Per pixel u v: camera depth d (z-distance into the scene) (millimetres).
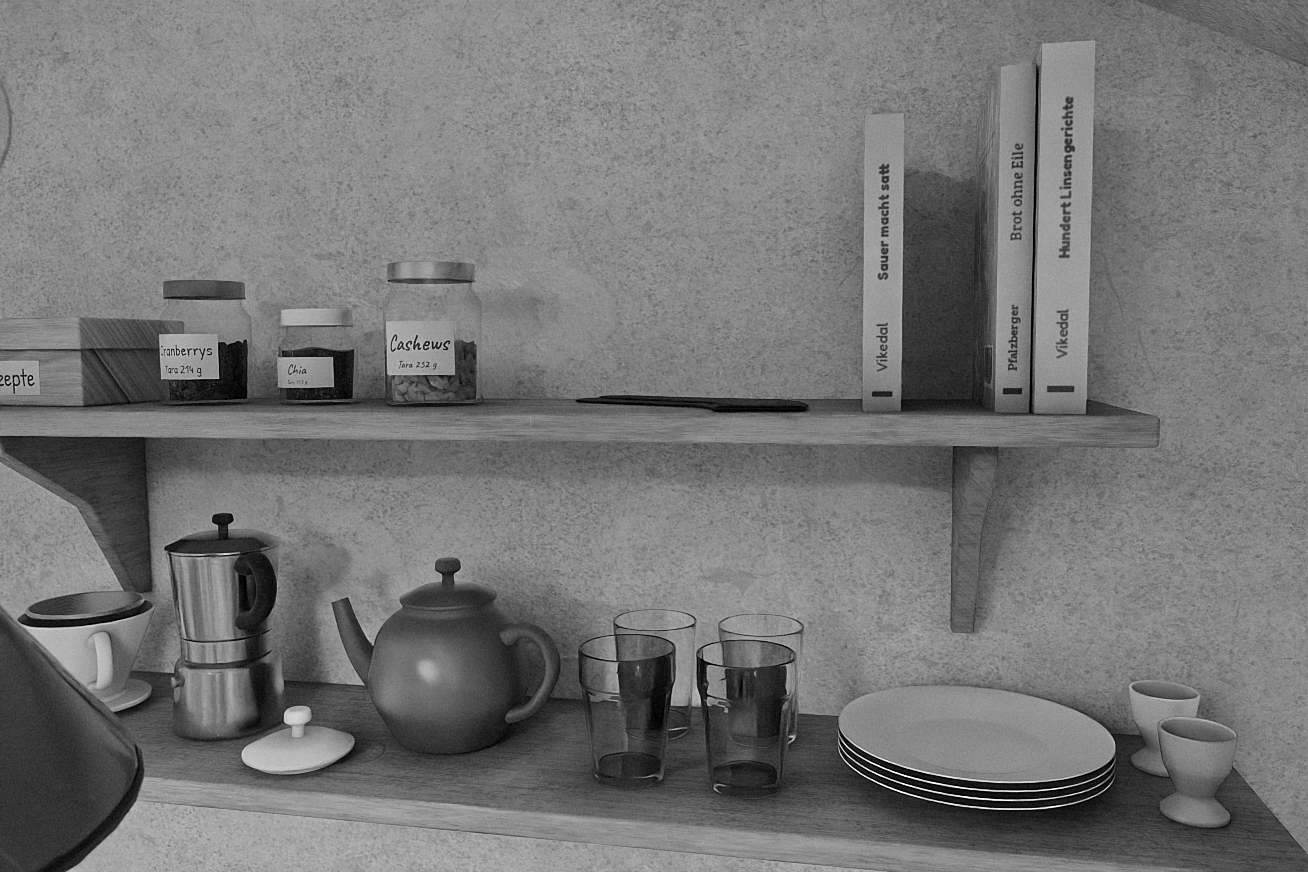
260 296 1012
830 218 893
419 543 998
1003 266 687
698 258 920
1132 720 875
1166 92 831
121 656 939
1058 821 715
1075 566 874
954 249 874
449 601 838
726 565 937
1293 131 814
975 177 866
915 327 886
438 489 990
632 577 956
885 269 708
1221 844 680
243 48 995
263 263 1009
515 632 840
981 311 791
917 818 721
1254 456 839
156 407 858
